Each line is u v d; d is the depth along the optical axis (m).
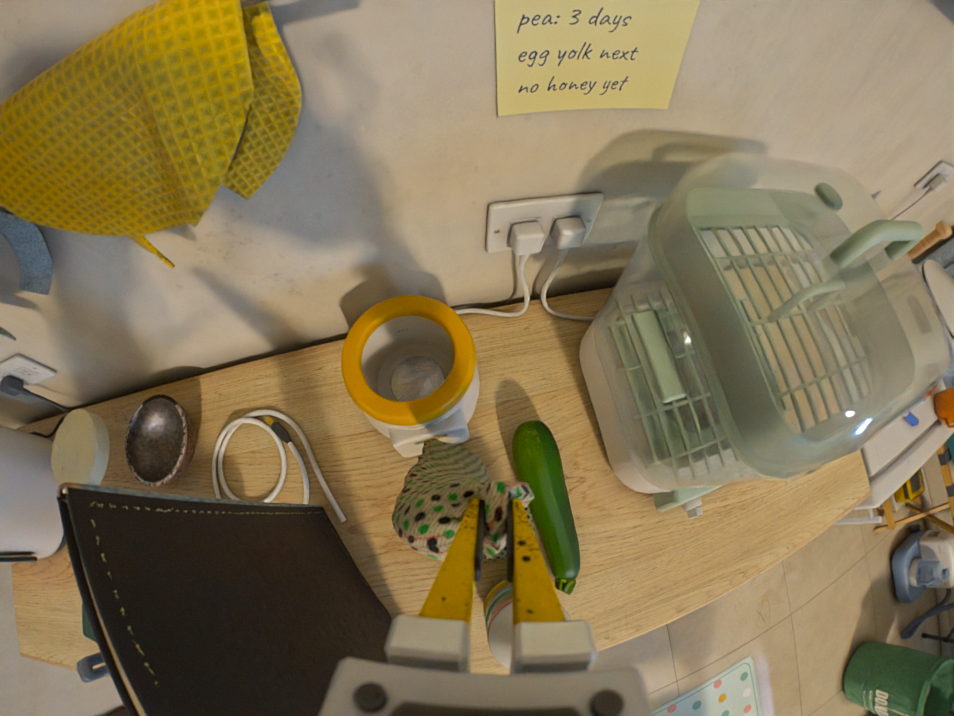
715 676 0.953
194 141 0.118
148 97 0.095
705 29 0.175
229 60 0.104
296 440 0.439
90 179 0.121
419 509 0.140
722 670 0.961
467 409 0.380
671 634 1.034
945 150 0.268
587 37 0.185
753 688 0.914
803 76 0.203
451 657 0.065
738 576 0.379
